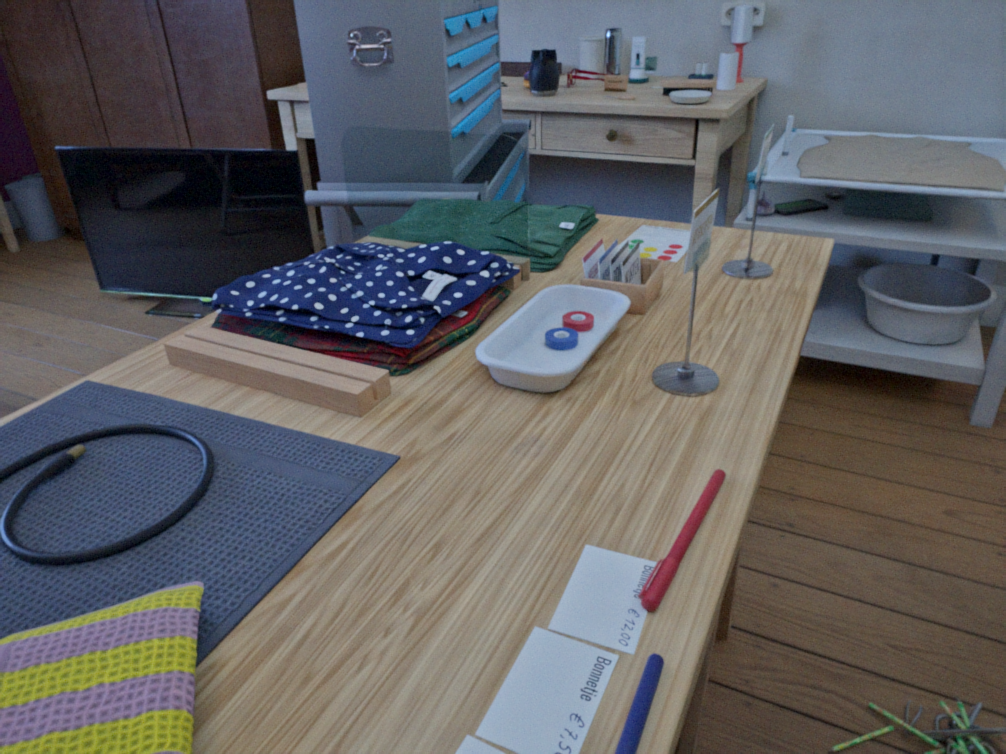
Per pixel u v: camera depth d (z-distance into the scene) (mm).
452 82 1363
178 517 510
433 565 468
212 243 2661
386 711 376
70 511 526
